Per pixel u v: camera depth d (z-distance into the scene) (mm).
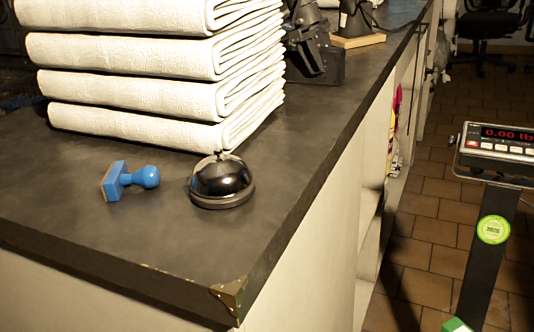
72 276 536
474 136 846
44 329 669
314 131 667
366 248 1556
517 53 4431
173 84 573
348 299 1080
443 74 2846
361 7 1083
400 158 2326
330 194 722
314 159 586
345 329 1113
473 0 4395
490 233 909
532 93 3488
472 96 3523
